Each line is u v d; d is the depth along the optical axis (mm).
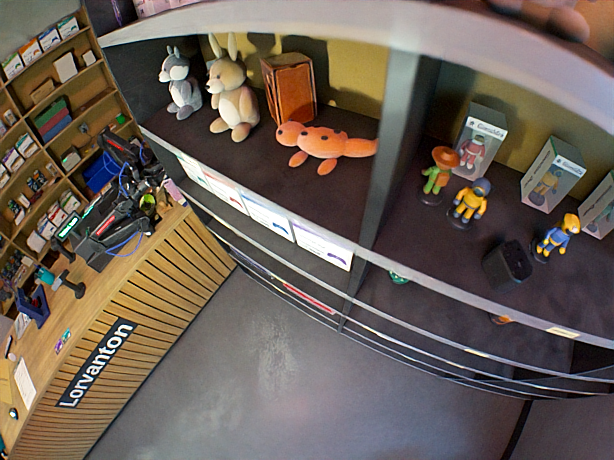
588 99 87
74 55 1305
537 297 250
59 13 973
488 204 384
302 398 1135
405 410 1017
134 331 945
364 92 549
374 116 581
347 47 489
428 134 528
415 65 139
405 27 125
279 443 896
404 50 136
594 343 261
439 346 691
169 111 656
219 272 1594
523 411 743
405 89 155
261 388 1178
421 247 342
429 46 161
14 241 951
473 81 387
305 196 423
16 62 721
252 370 1266
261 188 440
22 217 1067
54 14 932
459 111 446
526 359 374
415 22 119
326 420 1020
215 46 441
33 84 1024
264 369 1275
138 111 632
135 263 900
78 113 1451
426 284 587
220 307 1584
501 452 571
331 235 380
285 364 1304
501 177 427
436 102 464
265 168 476
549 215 348
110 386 757
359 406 1077
